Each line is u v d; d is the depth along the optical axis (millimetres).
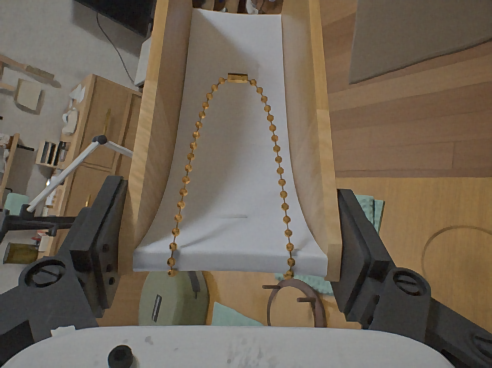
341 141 1411
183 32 217
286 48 231
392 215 447
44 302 84
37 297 85
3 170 1720
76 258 96
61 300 84
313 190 143
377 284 106
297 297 518
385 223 451
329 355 72
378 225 456
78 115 1657
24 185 1827
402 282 103
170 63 174
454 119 1098
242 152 195
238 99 220
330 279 123
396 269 105
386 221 451
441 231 399
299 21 191
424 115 1173
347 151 1378
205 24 251
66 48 1946
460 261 379
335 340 76
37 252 1676
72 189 1595
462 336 95
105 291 107
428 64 1202
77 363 66
